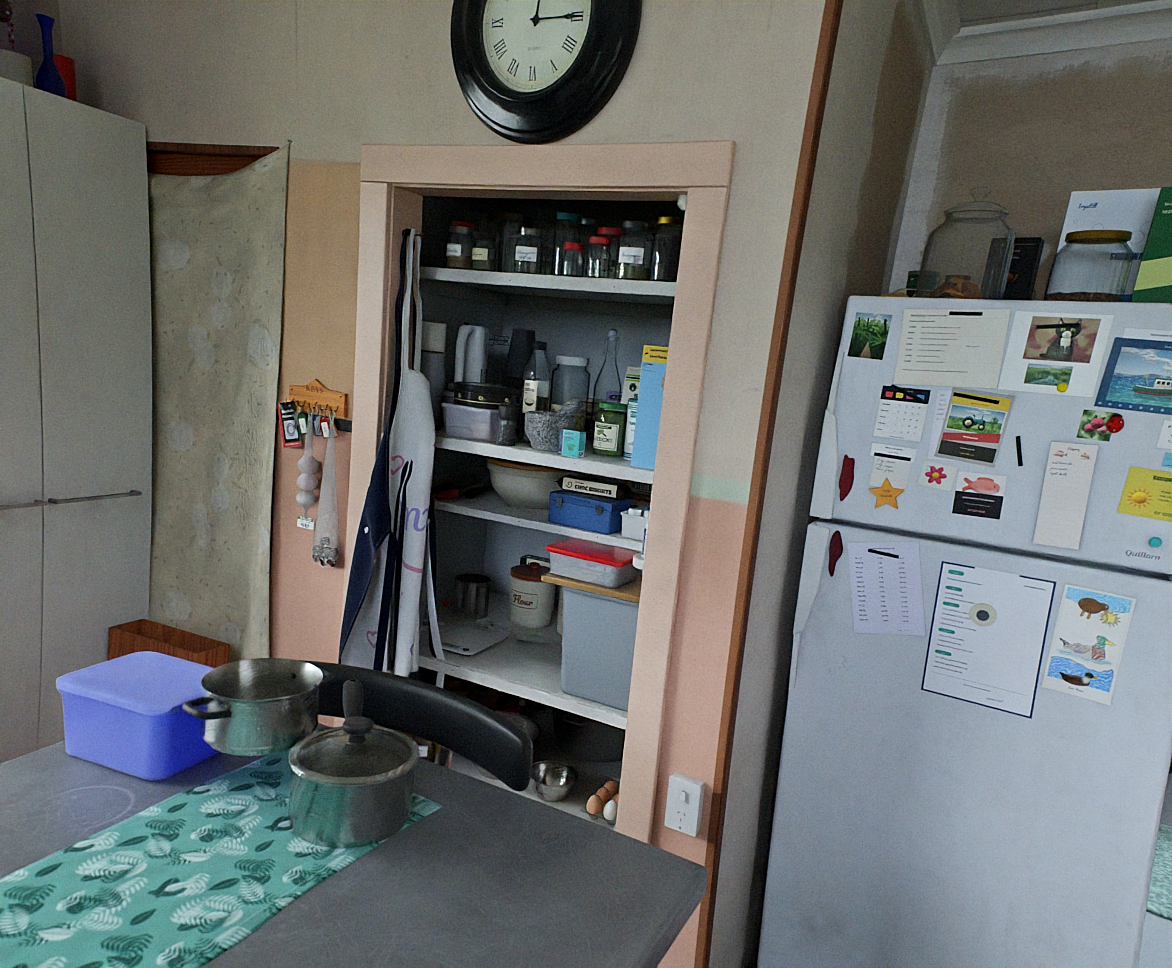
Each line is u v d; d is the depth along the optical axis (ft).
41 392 7.871
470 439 7.766
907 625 6.772
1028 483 6.311
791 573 7.313
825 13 5.585
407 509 7.603
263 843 3.938
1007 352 6.280
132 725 4.923
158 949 3.310
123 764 4.522
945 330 6.437
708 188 5.948
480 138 6.781
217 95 7.929
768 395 5.967
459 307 9.172
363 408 7.531
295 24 7.454
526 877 3.843
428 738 4.859
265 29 7.600
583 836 4.184
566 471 8.477
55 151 7.701
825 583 7.018
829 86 5.793
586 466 7.149
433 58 6.893
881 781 7.004
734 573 6.216
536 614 9.177
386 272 7.291
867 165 7.040
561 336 9.594
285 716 4.172
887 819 7.020
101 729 4.862
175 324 8.558
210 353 8.379
